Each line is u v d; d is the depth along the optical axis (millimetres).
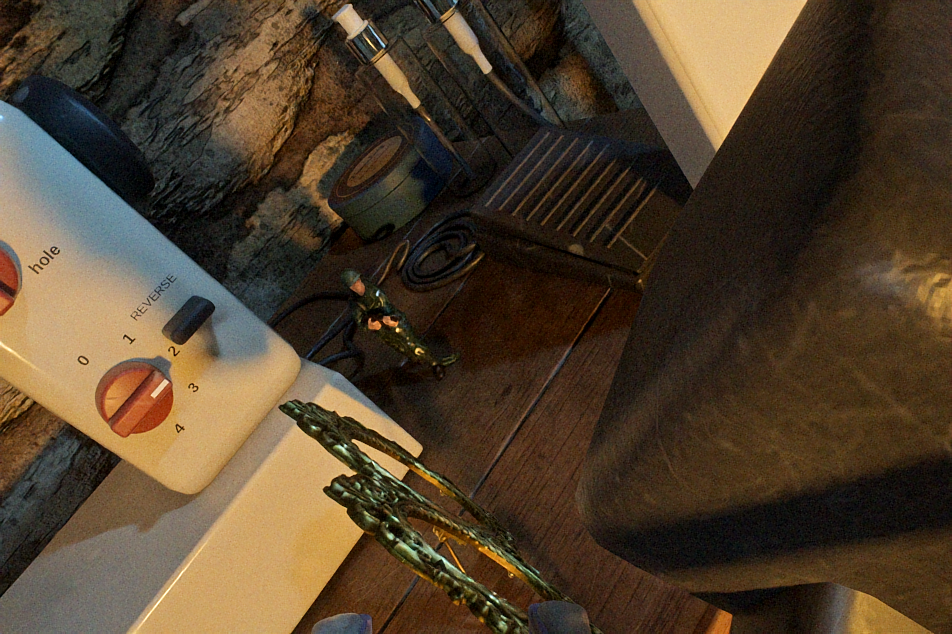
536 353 385
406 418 423
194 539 323
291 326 648
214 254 730
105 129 327
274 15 723
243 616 333
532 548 295
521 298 432
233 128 708
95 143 326
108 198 311
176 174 681
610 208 385
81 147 323
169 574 316
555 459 322
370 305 406
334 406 349
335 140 785
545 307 409
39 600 388
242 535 329
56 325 302
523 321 414
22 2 616
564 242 386
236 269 731
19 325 294
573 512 294
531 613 162
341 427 269
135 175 345
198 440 340
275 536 338
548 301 411
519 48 916
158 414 316
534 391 364
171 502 366
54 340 302
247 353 350
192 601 318
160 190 674
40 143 294
